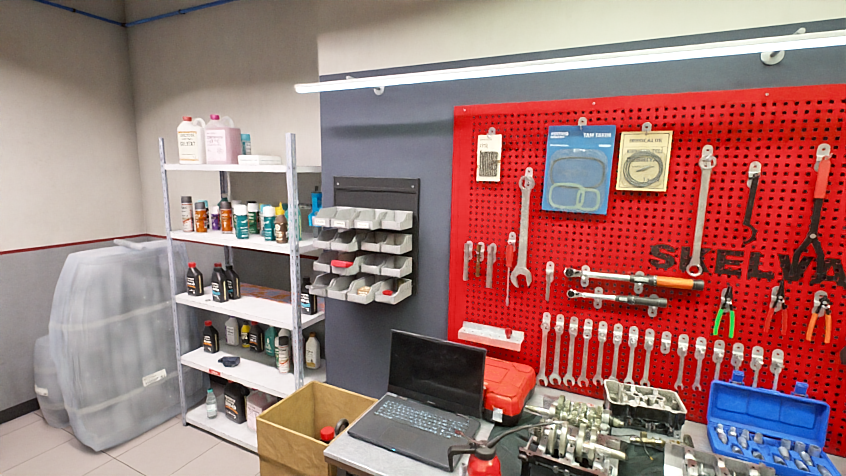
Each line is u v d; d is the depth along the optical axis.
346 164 2.134
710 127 1.402
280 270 2.986
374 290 1.947
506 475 1.255
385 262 2.014
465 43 1.771
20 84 2.834
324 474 1.478
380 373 2.224
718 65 1.397
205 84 3.066
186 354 2.884
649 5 1.460
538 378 1.764
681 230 1.481
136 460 2.565
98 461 2.551
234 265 3.200
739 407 1.446
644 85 1.500
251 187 3.001
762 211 1.371
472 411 1.502
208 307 2.612
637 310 1.582
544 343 1.735
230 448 2.688
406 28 1.882
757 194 1.370
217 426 2.793
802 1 1.283
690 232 1.470
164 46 3.211
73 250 3.191
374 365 2.235
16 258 2.894
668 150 1.440
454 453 1.172
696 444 1.417
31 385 3.030
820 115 1.275
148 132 3.449
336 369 2.362
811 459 1.302
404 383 1.626
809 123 1.289
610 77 1.545
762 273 1.394
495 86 1.739
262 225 2.551
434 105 1.873
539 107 1.639
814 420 1.358
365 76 2.012
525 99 1.692
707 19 1.393
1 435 2.780
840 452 1.367
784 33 1.311
